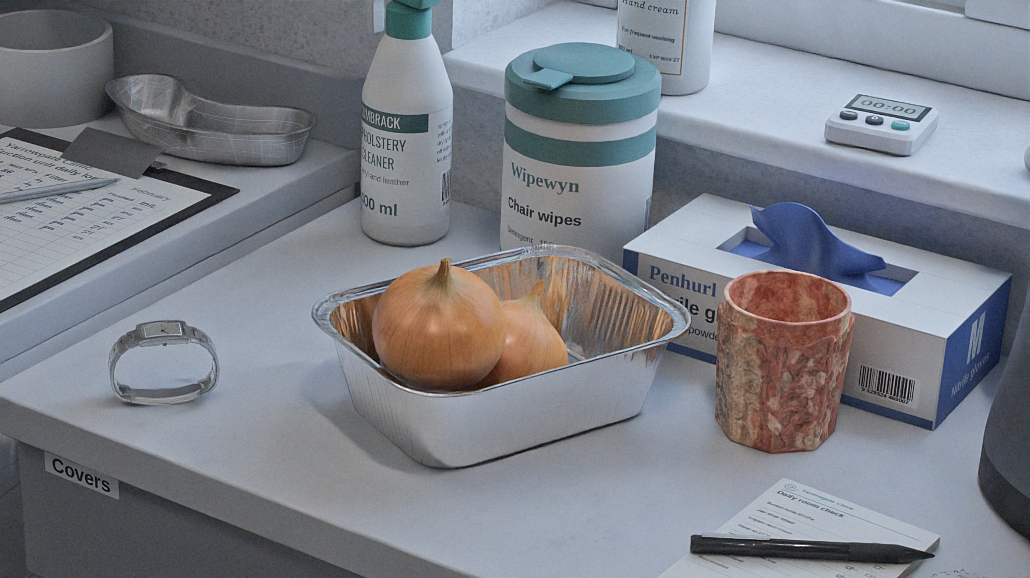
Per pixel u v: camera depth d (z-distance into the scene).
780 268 1.397
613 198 1.450
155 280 1.515
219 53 1.736
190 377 1.368
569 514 1.229
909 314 1.339
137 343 1.310
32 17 1.782
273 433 1.304
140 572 1.352
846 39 1.626
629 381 1.314
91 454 1.307
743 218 1.473
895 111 1.482
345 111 1.684
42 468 1.370
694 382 1.389
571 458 1.290
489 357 1.235
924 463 1.301
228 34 1.749
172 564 1.332
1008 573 1.189
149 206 1.565
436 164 1.550
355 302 1.343
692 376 1.397
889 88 1.578
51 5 1.823
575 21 1.700
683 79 1.536
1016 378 1.219
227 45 1.738
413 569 1.189
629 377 1.311
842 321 1.279
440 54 1.540
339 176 1.686
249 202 1.590
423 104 1.524
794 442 1.305
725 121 1.499
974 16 1.563
